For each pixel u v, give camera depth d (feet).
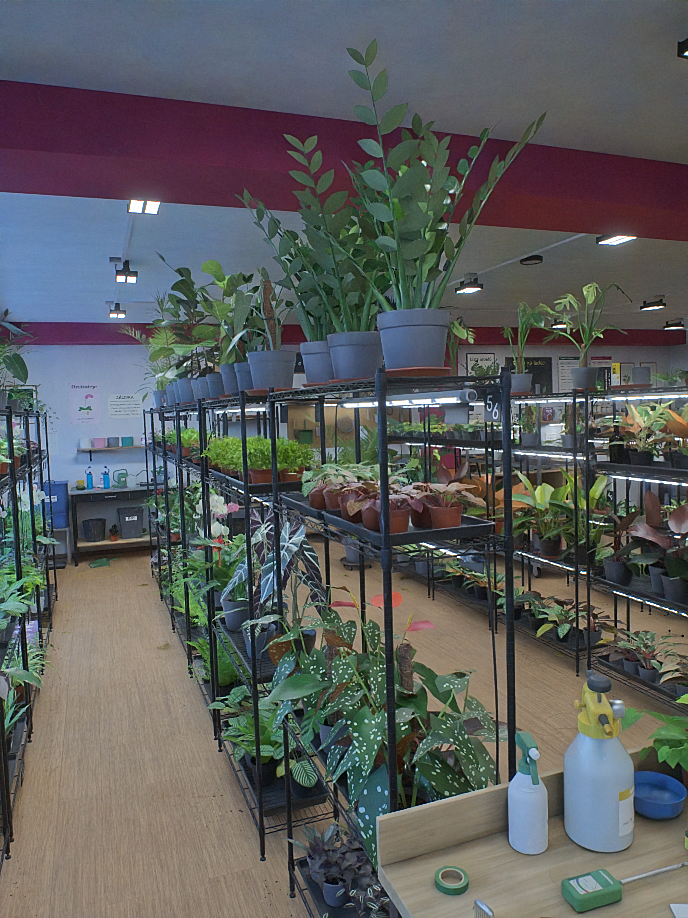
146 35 6.644
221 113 8.221
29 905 7.742
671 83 8.014
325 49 7.036
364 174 4.858
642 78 7.873
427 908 3.656
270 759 9.544
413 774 5.398
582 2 6.326
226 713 12.693
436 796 5.281
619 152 10.228
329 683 6.419
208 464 11.770
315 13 6.382
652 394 12.026
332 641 5.124
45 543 16.535
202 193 9.226
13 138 7.443
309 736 6.387
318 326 7.129
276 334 8.693
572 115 8.856
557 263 18.283
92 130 7.722
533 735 11.424
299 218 13.225
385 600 4.694
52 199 11.511
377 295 5.205
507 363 34.296
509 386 4.939
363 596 7.900
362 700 5.910
